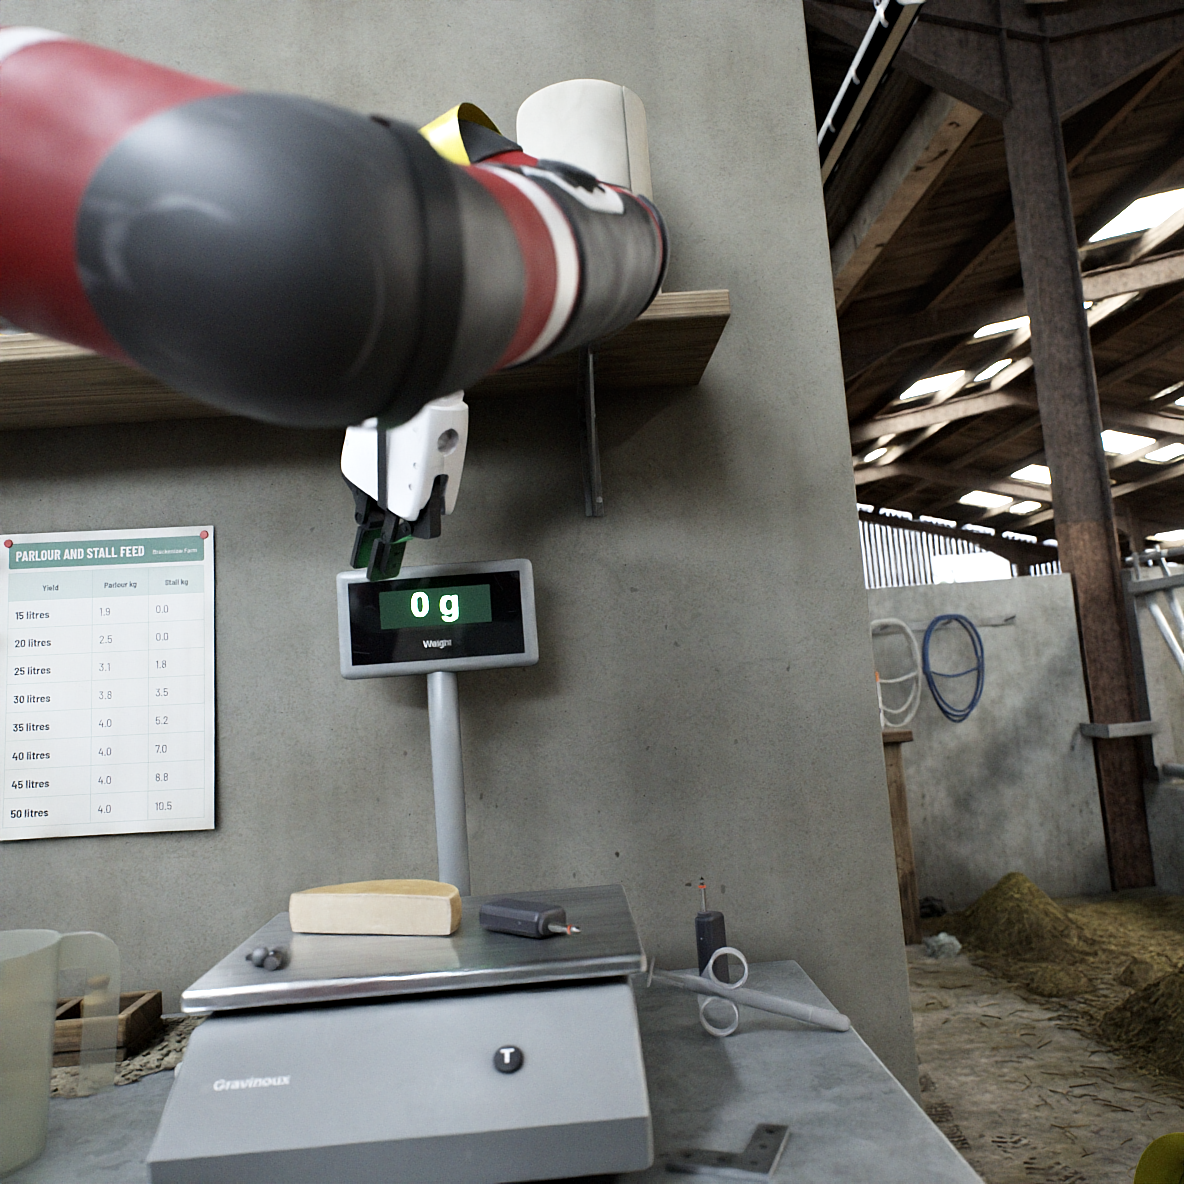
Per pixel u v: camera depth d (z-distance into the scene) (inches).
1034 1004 128.79
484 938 28.22
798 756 39.14
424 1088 22.80
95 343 13.40
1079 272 195.76
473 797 38.63
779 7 42.69
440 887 30.56
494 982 25.36
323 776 38.57
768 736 39.20
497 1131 21.78
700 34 42.45
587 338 20.76
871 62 136.30
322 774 38.58
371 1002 25.70
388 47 42.01
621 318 22.54
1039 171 200.42
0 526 39.32
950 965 147.52
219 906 37.92
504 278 14.07
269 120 11.89
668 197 41.59
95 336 13.18
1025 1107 100.16
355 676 35.49
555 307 16.94
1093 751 187.04
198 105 11.98
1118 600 190.37
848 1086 26.34
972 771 184.11
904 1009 38.17
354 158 11.91
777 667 39.51
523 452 40.21
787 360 40.94
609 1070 22.98
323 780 38.55
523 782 38.75
